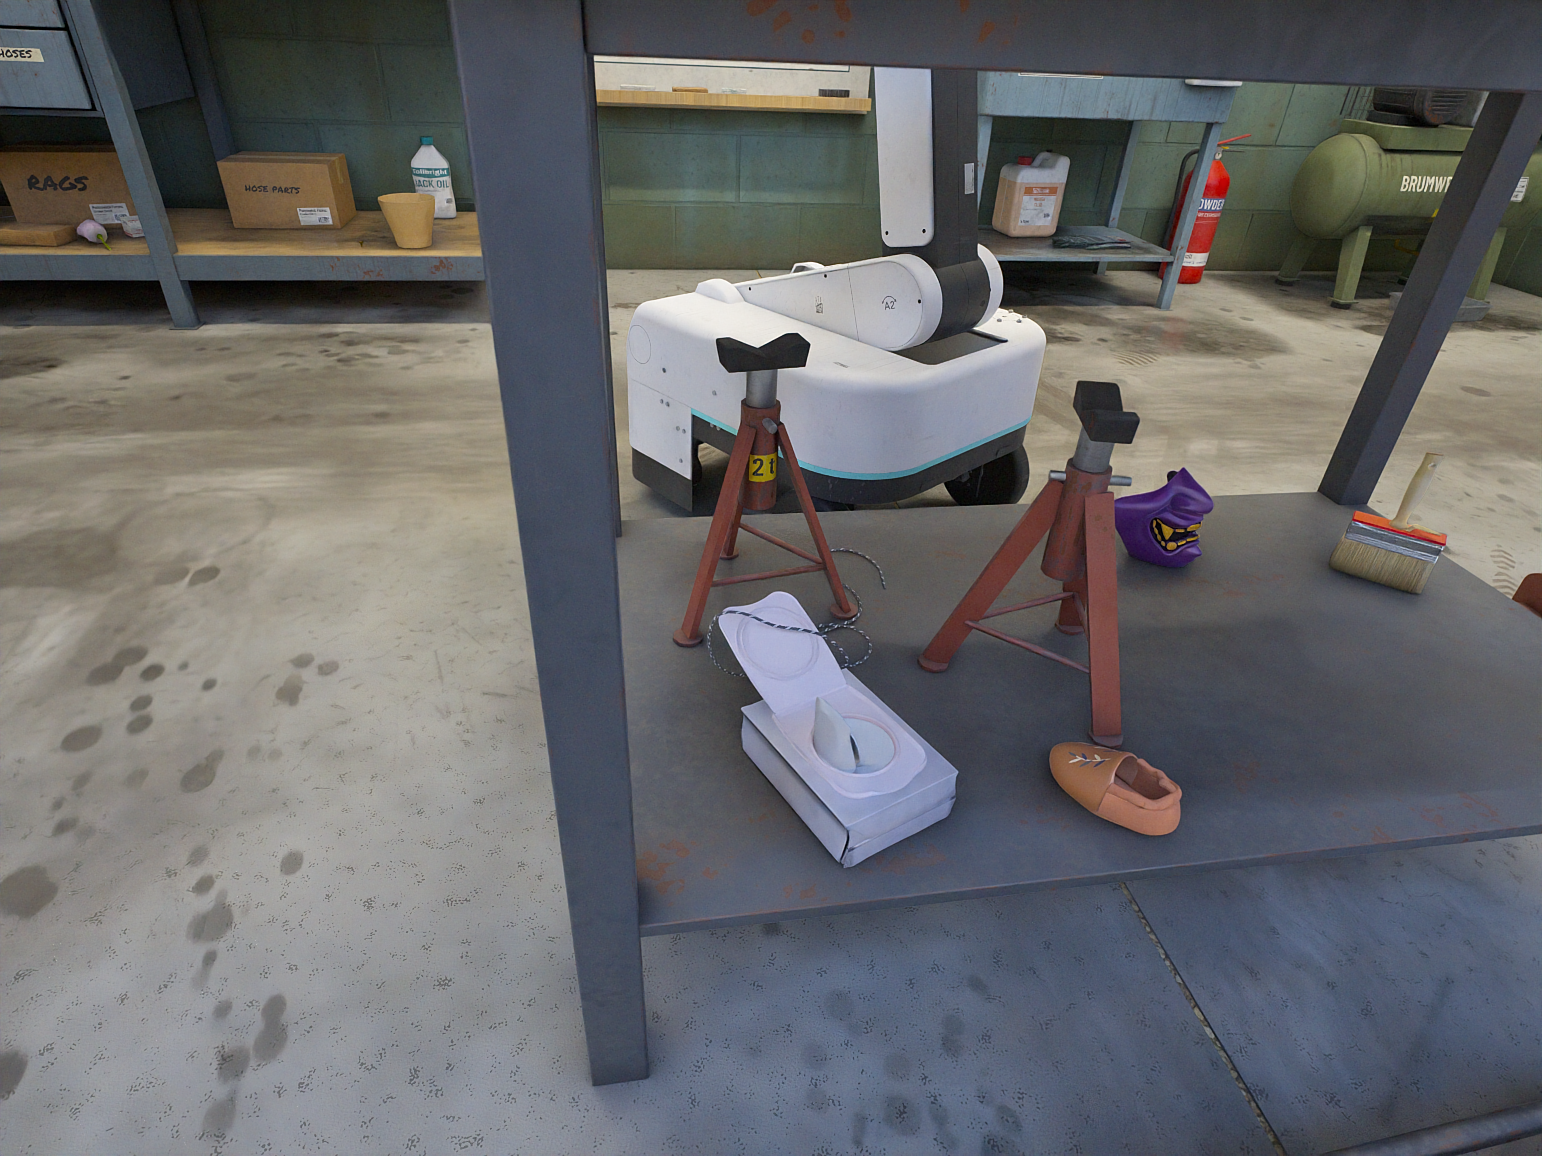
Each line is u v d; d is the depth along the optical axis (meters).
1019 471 1.569
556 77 0.351
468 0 0.333
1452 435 2.133
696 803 0.764
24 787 1.024
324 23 2.625
